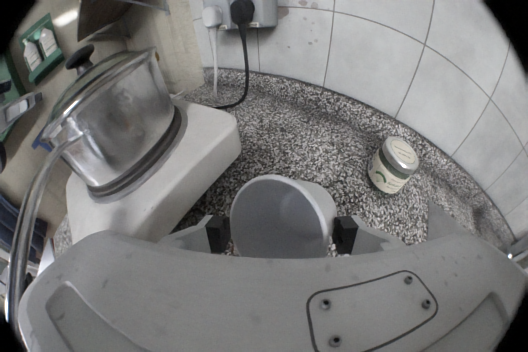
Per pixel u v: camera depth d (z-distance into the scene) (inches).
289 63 10.52
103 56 16.07
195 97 14.83
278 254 4.29
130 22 13.09
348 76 8.72
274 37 9.27
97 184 4.83
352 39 6.54
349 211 7.39
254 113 12.18
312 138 10.31
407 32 3.89
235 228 4.05
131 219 4.87
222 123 7.46
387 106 8.36
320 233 4.70
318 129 10.82
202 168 6.76
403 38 4.36
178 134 7.06
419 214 6.75
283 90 12.45
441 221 6.11
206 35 11.58
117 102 3.67
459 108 4.19
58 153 2.14
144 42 16.29
